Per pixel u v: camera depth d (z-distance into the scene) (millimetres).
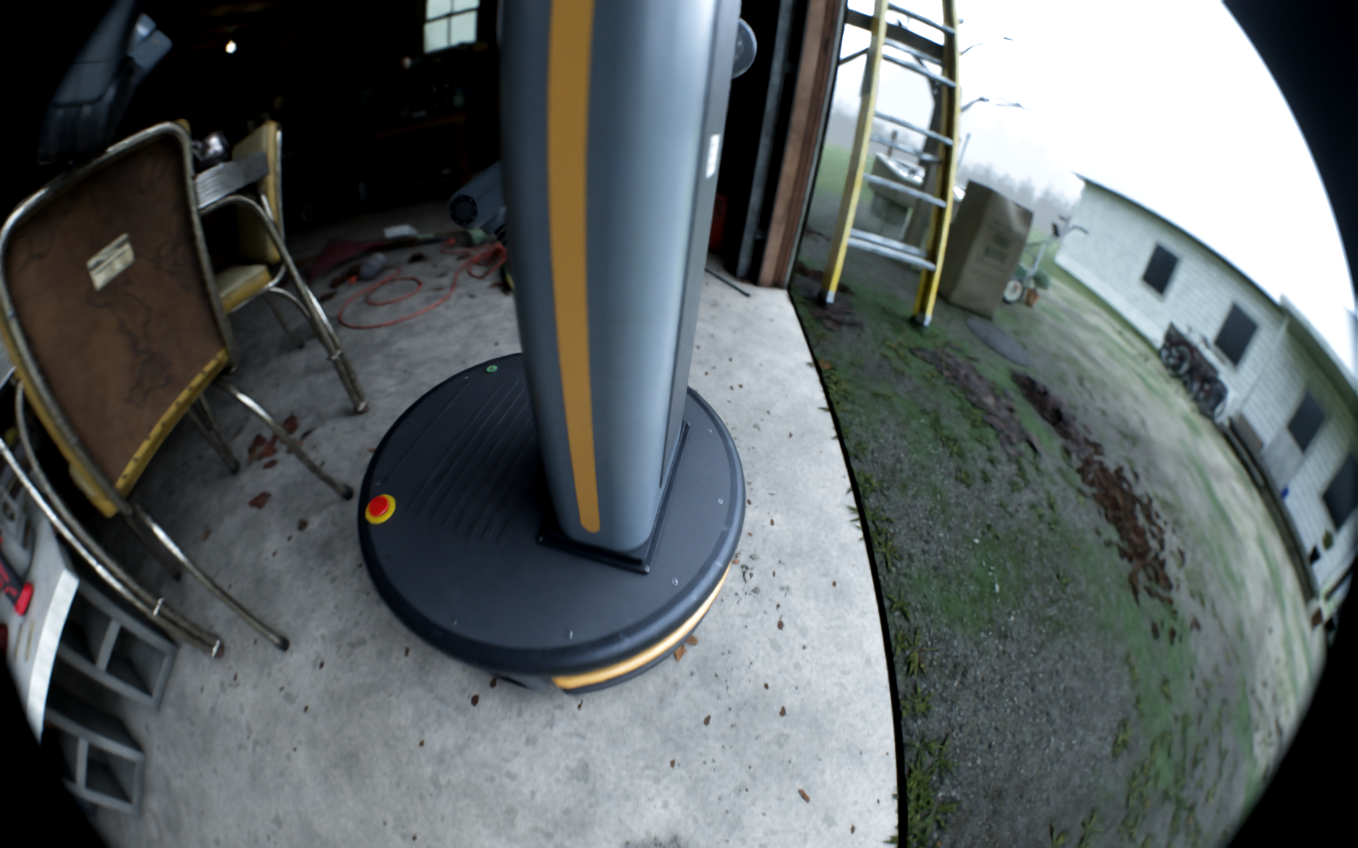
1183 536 752
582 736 493
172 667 296
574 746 479
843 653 613
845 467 948
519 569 430
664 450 396
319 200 2825
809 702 549
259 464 749
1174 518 835
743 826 397
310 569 596
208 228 2485
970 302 1936
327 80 1911
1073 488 946
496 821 367
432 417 591
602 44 129
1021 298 2482
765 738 506
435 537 442
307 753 343
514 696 524
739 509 525
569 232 203
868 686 564
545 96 151
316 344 1170
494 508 485
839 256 1463
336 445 841
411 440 551
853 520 827
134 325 190
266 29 1231
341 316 1324
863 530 813
